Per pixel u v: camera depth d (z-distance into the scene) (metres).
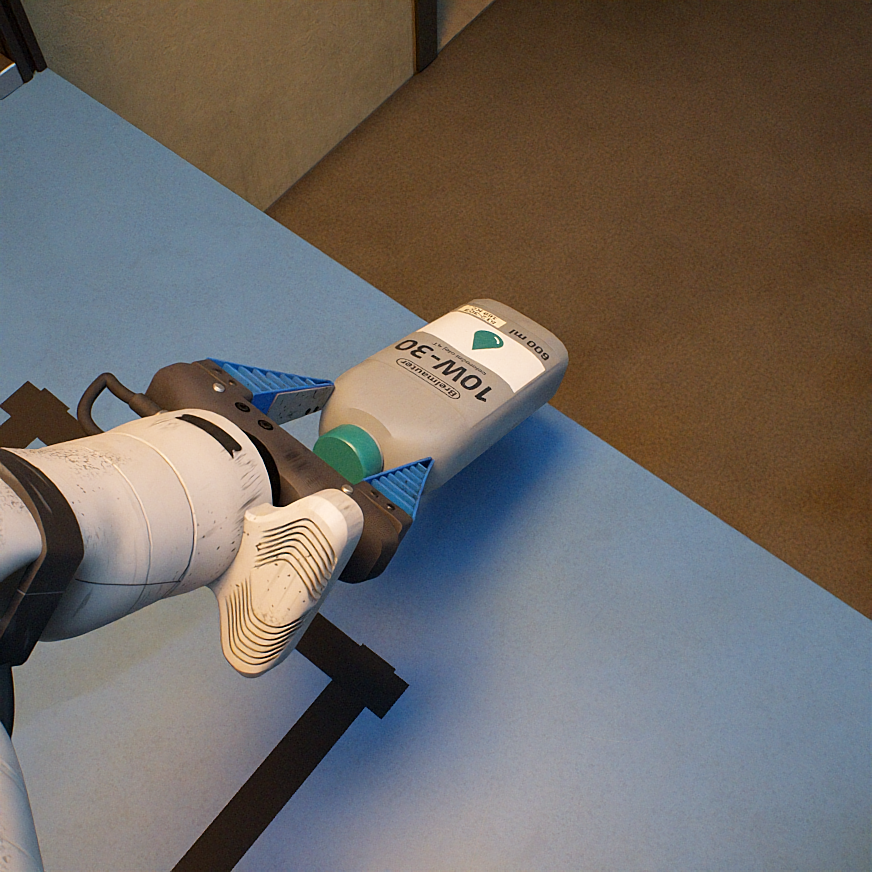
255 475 0.453
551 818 0.756
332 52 1.864
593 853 0.745
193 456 0.428
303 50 1.793
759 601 0.830
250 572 0.447
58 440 0.898
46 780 0.769
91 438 0.412
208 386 0.524
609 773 0.770
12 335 0.948
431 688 0.799
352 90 1.982
